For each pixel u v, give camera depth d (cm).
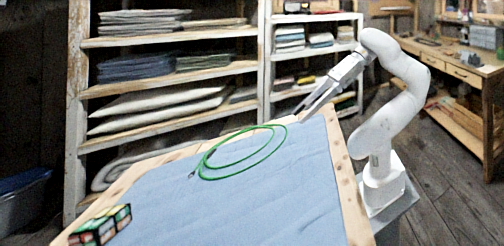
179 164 58.4
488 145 133.6
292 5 194.8
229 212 45.1
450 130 166.1
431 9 302.2
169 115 132.5
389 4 286.0
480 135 153.4
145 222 43.0
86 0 113.6
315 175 54.8
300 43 182.7
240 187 51.2
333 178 53.9
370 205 57.6
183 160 59.8
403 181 63.3
